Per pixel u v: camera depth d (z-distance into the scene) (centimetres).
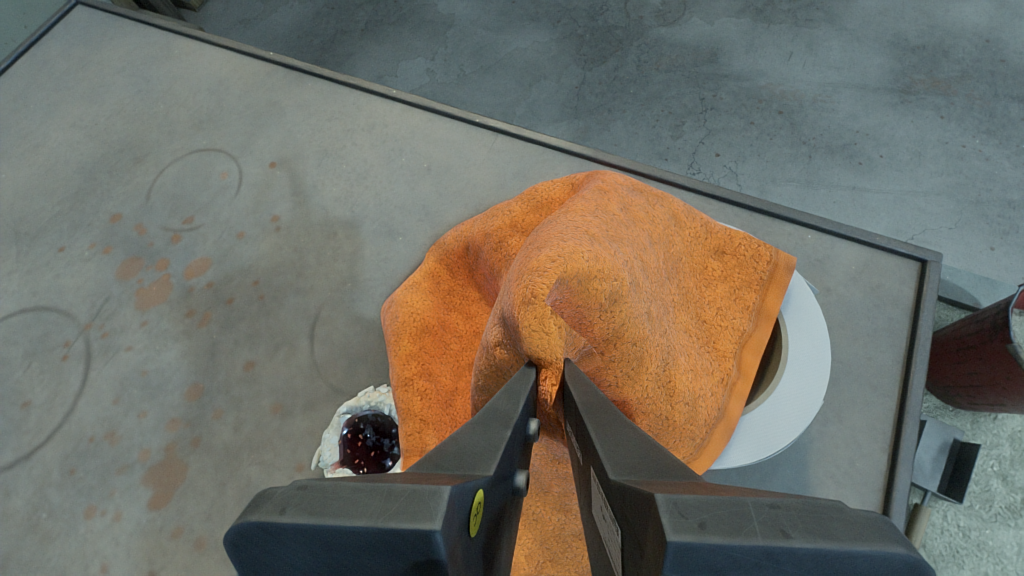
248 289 25.5
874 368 20.8
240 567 5.1
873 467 19.3
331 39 158.2
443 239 22.4
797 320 17.3
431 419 19.4
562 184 19.2
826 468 19.5
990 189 114.1
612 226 14.2
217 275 26.0
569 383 10.4
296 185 28.0
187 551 20.6
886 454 19.5
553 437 15.5
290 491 5.0
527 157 27.2
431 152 28.0
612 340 13.2
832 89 130.3
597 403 9.4
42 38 36.0
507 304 12.3
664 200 17.4
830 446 19.8
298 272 25.6
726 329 16.5
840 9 141.6
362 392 21.6
